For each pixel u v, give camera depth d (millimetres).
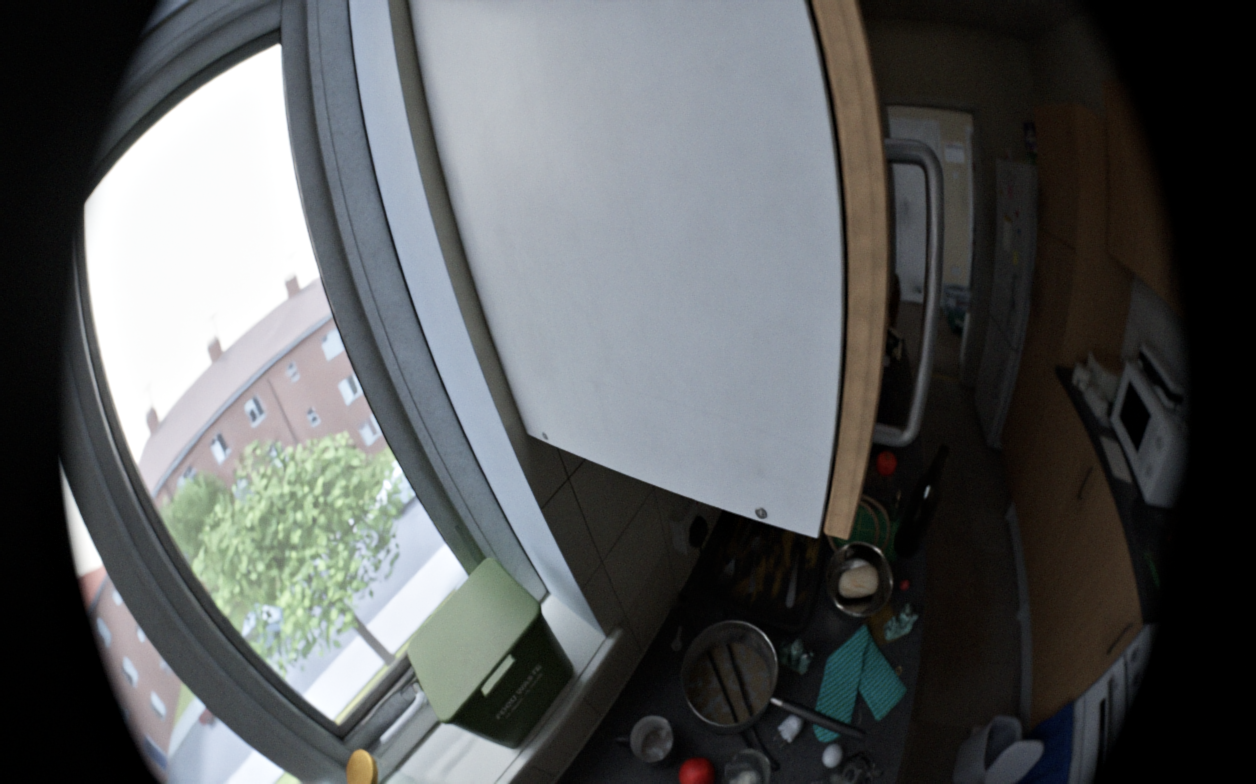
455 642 364
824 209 100
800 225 109
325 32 172
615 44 113
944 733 550
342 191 269
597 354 220
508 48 142
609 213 163
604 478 472
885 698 362
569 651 509
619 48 113
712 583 715
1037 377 802
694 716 479
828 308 116
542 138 163
